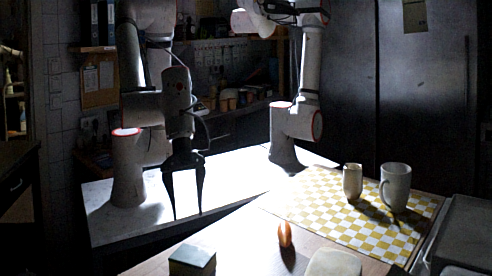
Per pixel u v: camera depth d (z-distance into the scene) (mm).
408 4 1980
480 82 1805
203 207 1203
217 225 960
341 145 2348
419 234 824
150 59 1269
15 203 3236
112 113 2257
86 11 2074
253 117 2909
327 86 2426
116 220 1123
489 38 2181
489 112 1814
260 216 996
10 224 1689
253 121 2910
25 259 1484
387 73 2091
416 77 1954
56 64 2084
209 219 1190
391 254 764
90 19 2025
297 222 948
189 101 871
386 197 952
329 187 1146
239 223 965
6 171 1336
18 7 4670
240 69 3307
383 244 807
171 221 1120
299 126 1494
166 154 1281
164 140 1273
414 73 1963
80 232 2121
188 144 842
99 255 1006
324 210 1000
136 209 1197
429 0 1886
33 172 1661
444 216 848
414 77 1963
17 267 1393
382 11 2107
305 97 1510
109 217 1142
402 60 2017
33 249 1587
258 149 1773
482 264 663
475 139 1703
